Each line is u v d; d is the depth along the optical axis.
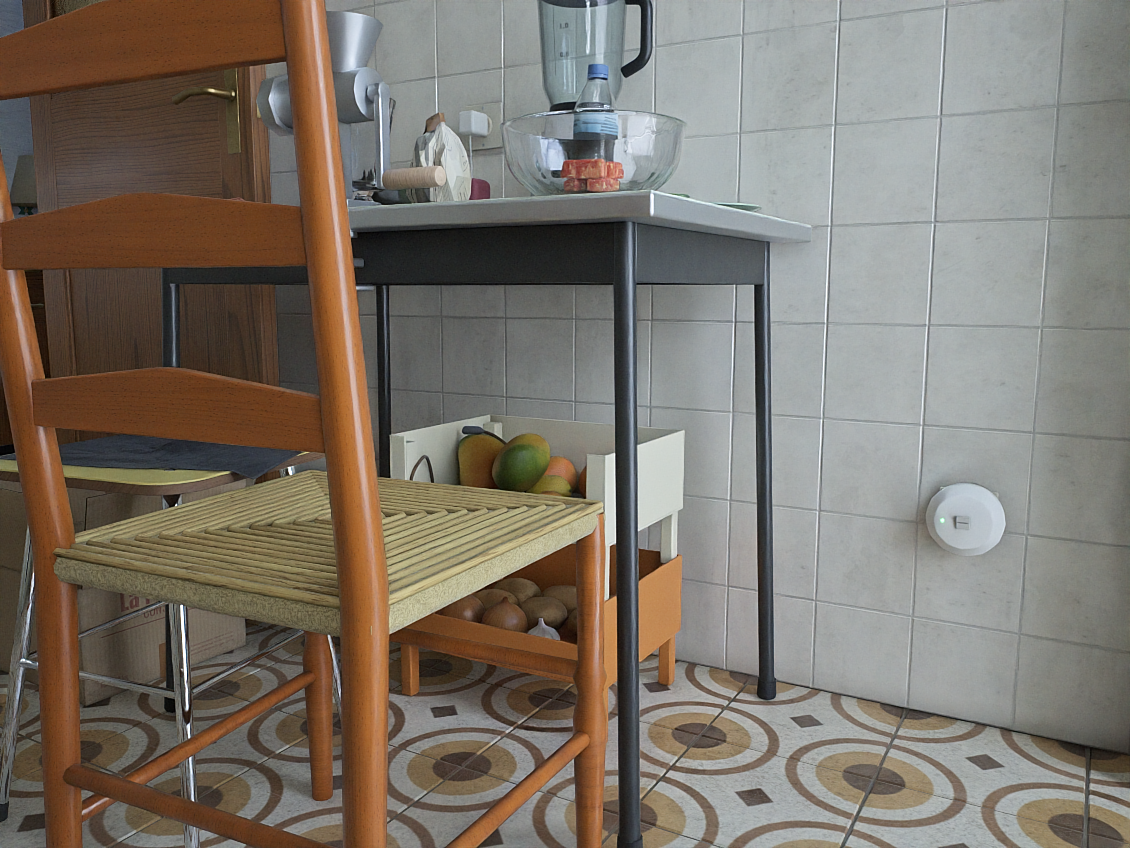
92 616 1.479
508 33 1.687
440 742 1.366
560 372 1.718
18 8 3.486
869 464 1.461
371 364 1.942
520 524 0.905
